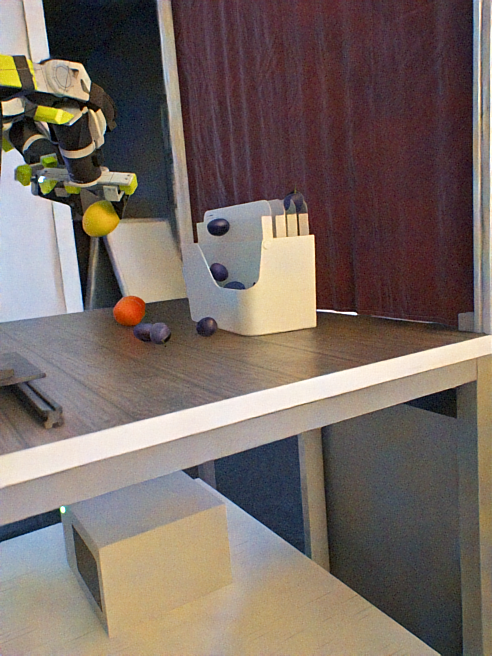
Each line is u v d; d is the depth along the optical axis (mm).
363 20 1034
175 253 3496
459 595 1212
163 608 1185
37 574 1372
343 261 1177
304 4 1155
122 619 1139
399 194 1017
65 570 1378
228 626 1135
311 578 1267
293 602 1191
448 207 925
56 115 849
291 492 2197
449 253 936
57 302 2332
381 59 1008
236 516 1569
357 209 1110
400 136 995
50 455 528
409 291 1028
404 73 967
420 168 969
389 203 1039
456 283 933
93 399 667
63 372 826
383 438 1333
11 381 688
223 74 1465
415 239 1000
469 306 927
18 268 2240
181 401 629
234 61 1407
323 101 1154
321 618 1137
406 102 972
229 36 1404
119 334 1136
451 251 932
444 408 1210
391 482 1333
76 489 555
